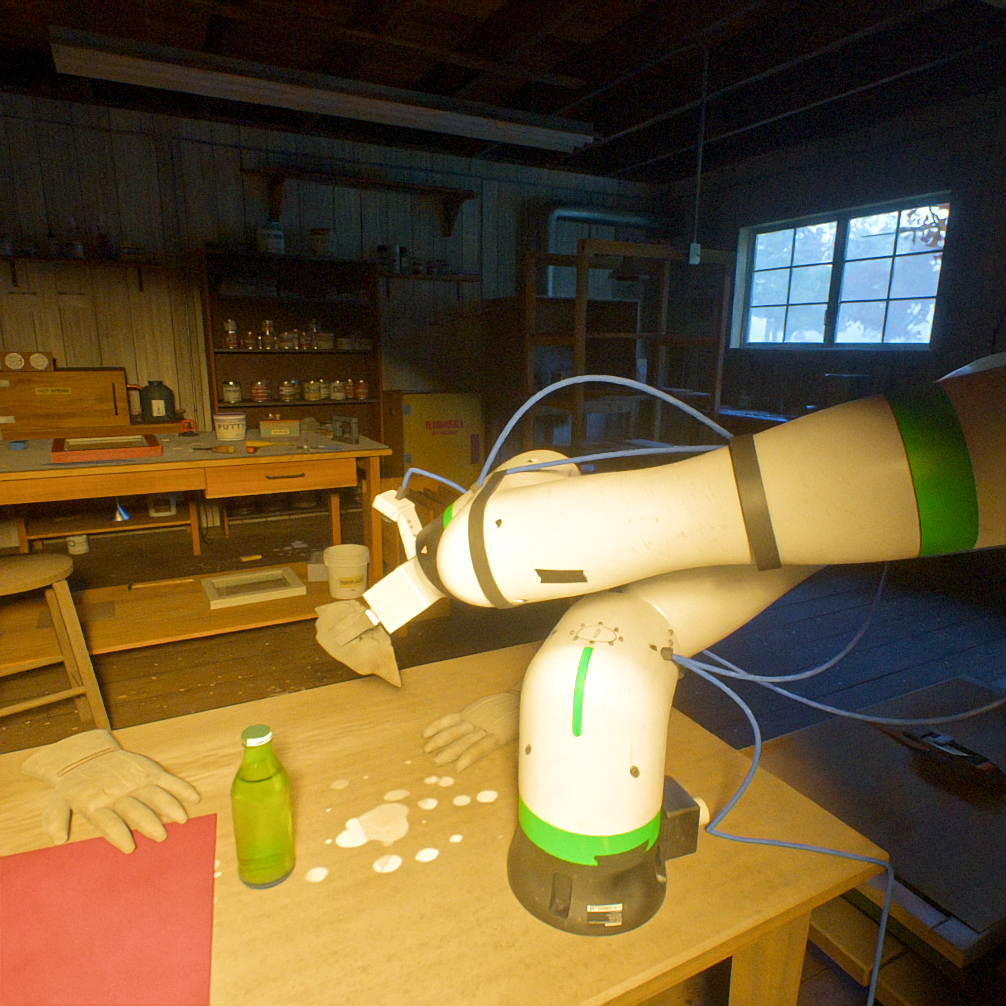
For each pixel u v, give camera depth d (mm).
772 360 5189
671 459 6312
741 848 722
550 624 3228
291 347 4586
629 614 681
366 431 5207
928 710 1633
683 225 5884
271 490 2580
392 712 981
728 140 5255
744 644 3036
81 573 3865
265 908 640
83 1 3317
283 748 891
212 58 2828
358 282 4950
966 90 3775
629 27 3429
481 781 828
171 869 681
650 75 4159
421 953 594
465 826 751
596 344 5725
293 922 625
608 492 565
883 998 1056
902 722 652
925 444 460
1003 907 1060
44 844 718
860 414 492
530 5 3096
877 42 3569
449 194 4978
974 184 3871
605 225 5646
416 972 576
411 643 3013
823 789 1338
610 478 578
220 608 2799
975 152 3851
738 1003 802
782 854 714
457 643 3014
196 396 4647
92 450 2337
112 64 2748
